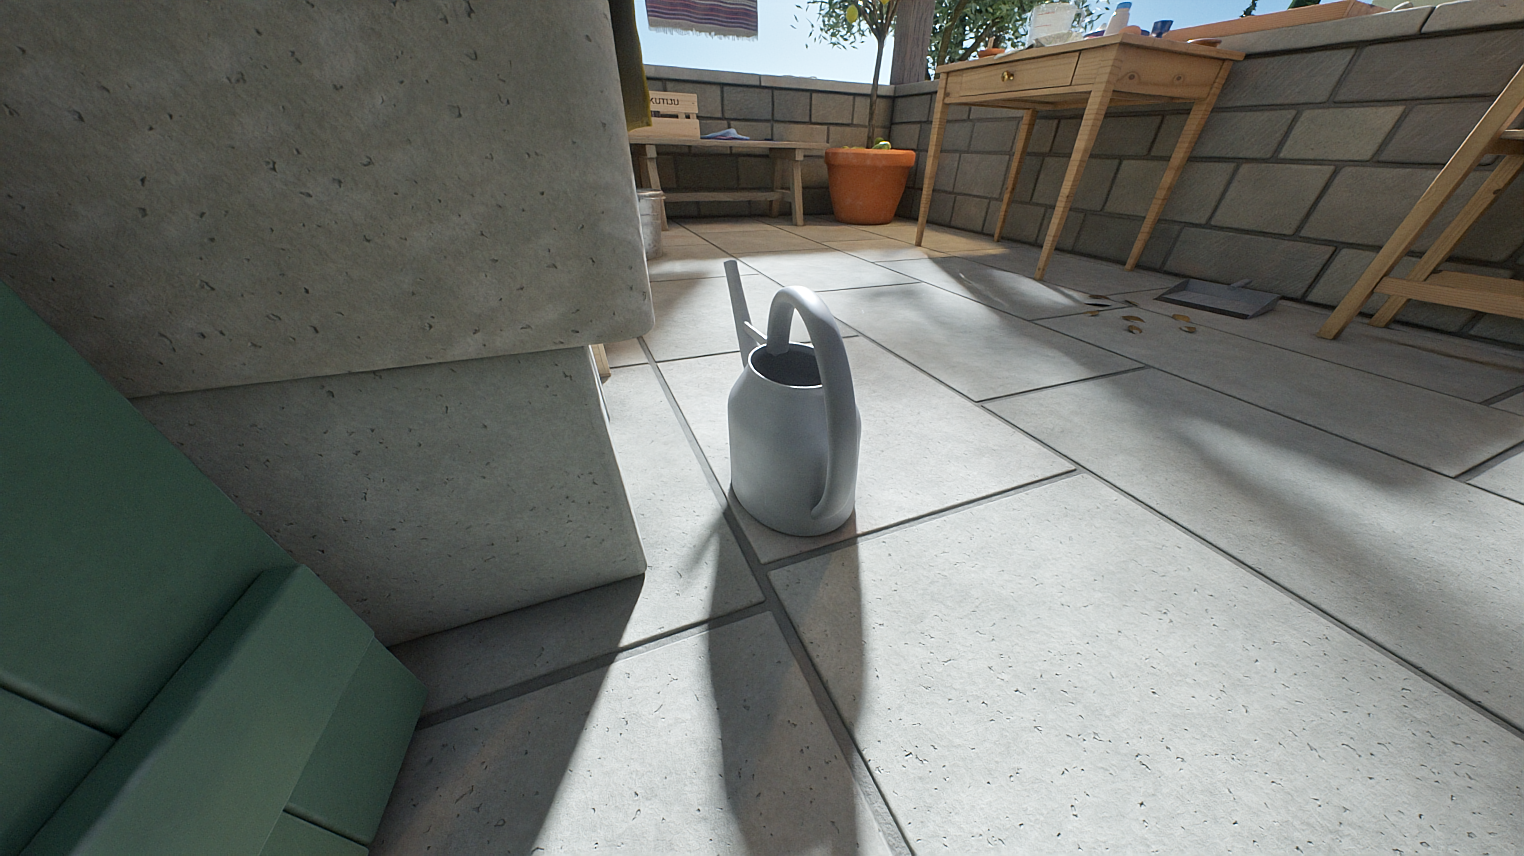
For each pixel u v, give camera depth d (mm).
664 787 327
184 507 212
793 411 464
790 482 489
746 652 416
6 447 159
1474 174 1148
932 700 384
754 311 1271
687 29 2397
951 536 548
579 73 223
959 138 2529
